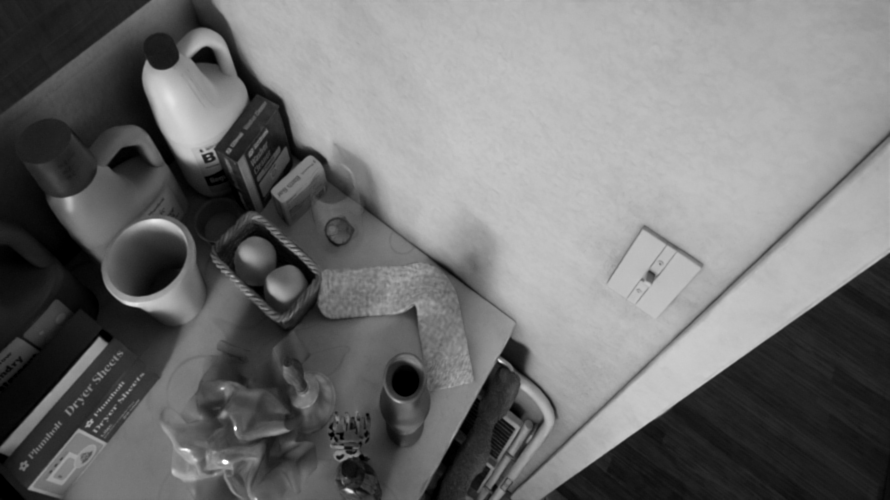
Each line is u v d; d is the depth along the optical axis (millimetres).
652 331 668
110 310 822
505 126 587
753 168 440
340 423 744
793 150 410
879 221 391
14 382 693
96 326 733
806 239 437
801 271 460
